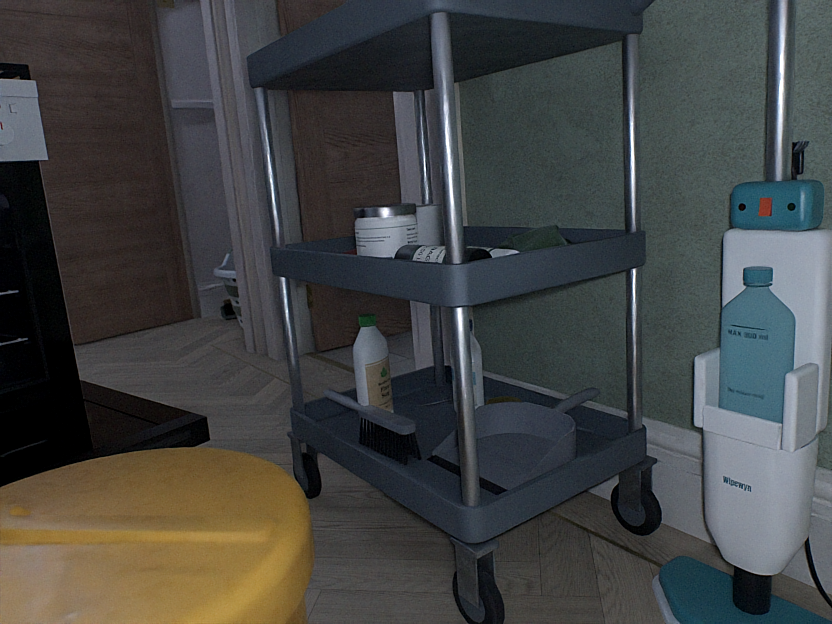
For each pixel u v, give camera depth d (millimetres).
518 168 1337
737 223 814
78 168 2997
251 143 2354
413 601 1015
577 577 1041
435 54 773
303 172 2437
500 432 1236
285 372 2346
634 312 1061
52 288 1260
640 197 1027
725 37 946
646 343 1159
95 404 1143
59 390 1243
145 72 3189
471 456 875
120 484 597
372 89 1352
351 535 1221
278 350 2514
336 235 2548
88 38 2979
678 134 1036
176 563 460
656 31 1033
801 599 943
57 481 613
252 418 1896
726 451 825
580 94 1177
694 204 1035
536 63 1247
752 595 864
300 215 2512
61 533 502
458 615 974
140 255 3248
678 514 1147
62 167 2945
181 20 3292
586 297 1253
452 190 803
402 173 1672
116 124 3107
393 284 922
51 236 1253
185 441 1004
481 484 1042
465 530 893
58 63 2895
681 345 1101
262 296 2525
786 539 800
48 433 1013
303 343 2576
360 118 2543
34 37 2814
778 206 768
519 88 1294
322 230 2511
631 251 1013
